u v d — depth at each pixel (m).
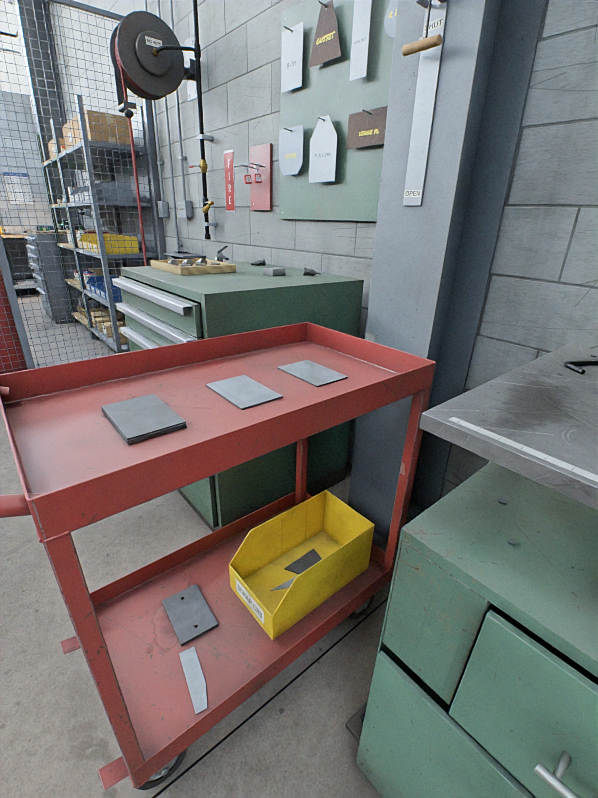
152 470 0.497
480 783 0.545
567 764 0.414
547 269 1.112
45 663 1.050
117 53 1.969
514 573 0.491
